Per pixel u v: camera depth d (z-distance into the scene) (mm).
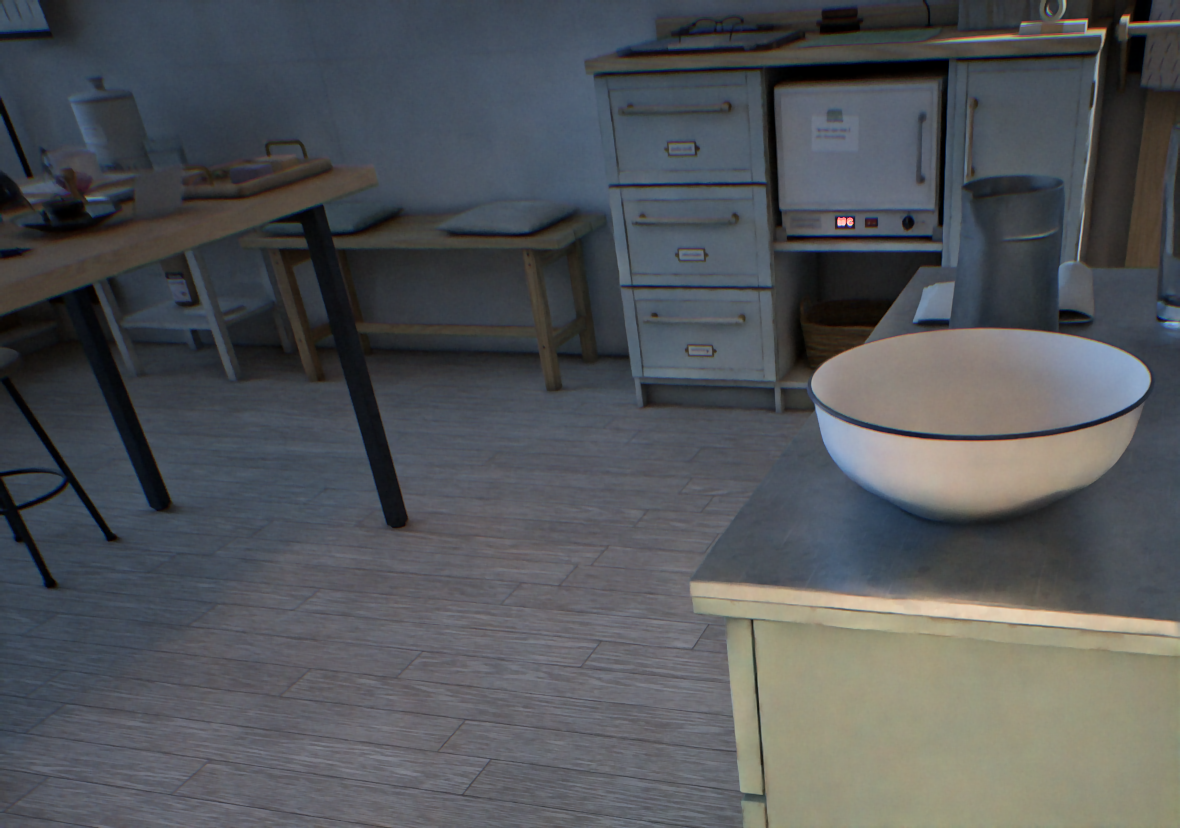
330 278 2384
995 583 645
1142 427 824
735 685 734
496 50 3305
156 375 3905
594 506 2771
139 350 4181
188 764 1971
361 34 3383
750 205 2899
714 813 1773
